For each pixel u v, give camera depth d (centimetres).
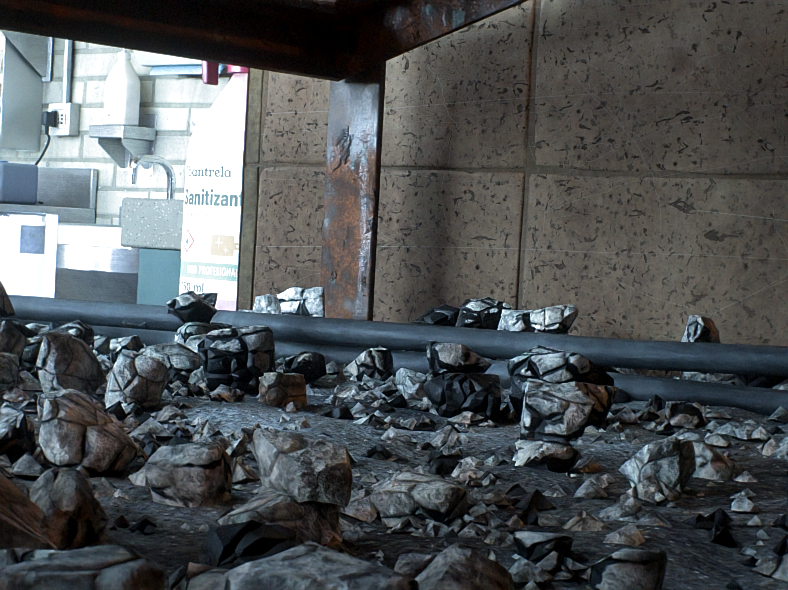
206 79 138.0
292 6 108.7
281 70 109.6
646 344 82.8
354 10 111.8
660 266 106.4
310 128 124.0
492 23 114.4
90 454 48.8
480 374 71.1
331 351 91.8
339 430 60.3
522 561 37.1
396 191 119.2
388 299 119.5
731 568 40.5
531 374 74.9
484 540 41.1
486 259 114.5
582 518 44.1
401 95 119.0
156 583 22.3
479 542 40.9
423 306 117.7
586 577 37.7
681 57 105.7
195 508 43.5
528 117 112.7
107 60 430.6
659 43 106.6
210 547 33.9
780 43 101.6
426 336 88.3
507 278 113.4
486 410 69.6
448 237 116.4
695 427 70.7
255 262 127.3
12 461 49.9
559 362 74.7
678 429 70.4
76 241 383.3
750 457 60.6
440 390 70.1
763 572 39.2
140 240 173.5
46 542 29.3
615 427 66.2
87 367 69.7
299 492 38.5
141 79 423.3
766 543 43.9
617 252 108.3
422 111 117.9
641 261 107.2
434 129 117.2
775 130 101.8
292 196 125.0
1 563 27.0
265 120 126.9
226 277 133.2
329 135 115.3
